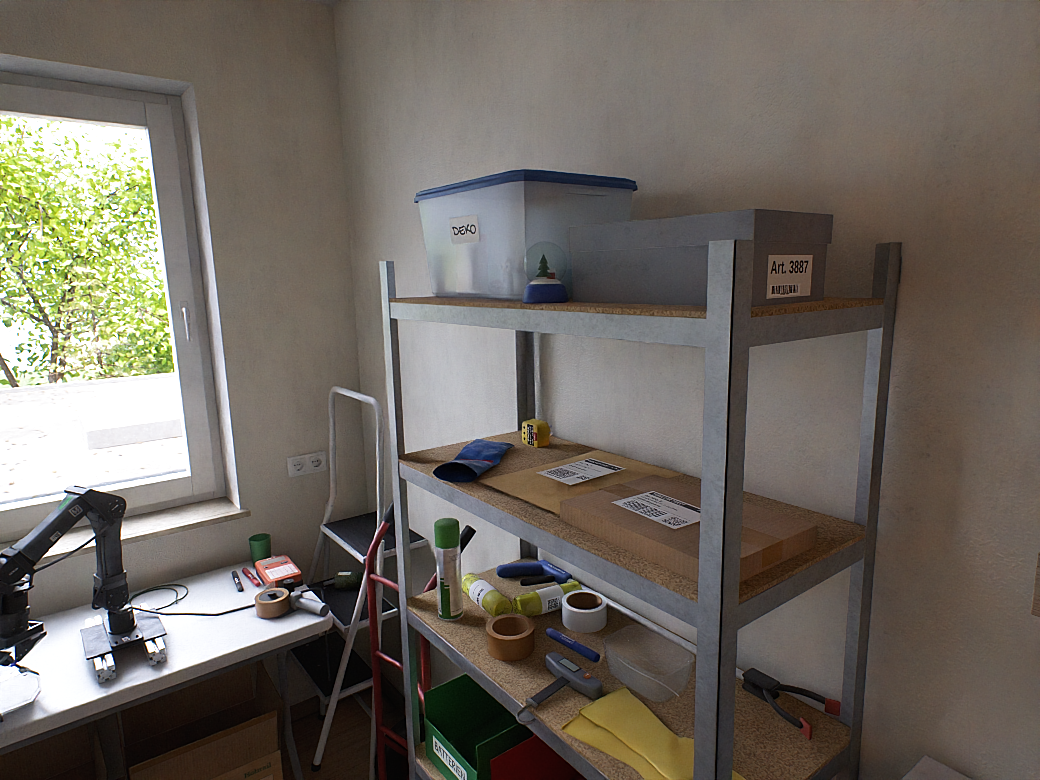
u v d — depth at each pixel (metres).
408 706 1.600
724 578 0.789
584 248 1.025
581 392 1.576
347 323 2.577
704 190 1.227
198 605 2.095
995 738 0.958
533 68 1.564
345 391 2.324
